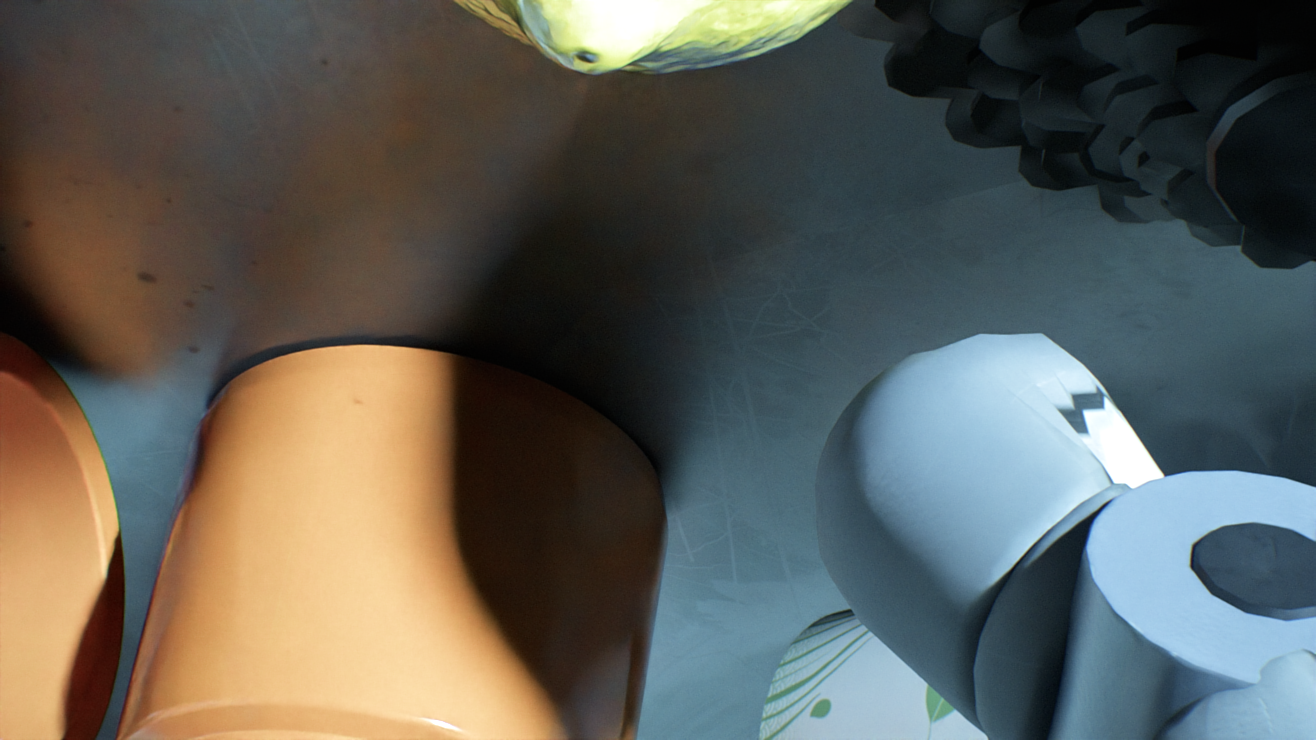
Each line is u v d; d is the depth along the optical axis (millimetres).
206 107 409
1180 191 335
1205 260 406
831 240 414
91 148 421
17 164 427
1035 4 336
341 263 436
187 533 448
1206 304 414
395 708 417
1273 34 311
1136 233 403
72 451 470
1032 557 154
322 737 418
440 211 422
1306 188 326
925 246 412
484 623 428
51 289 453
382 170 416
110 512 477
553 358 449
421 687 419
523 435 445
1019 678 153
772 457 463
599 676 440
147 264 443
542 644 432
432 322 445
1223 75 318
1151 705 145
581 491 447
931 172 399
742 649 516
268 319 451
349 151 413
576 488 447
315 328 451
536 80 394
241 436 450
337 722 418
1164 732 143
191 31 396
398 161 413
